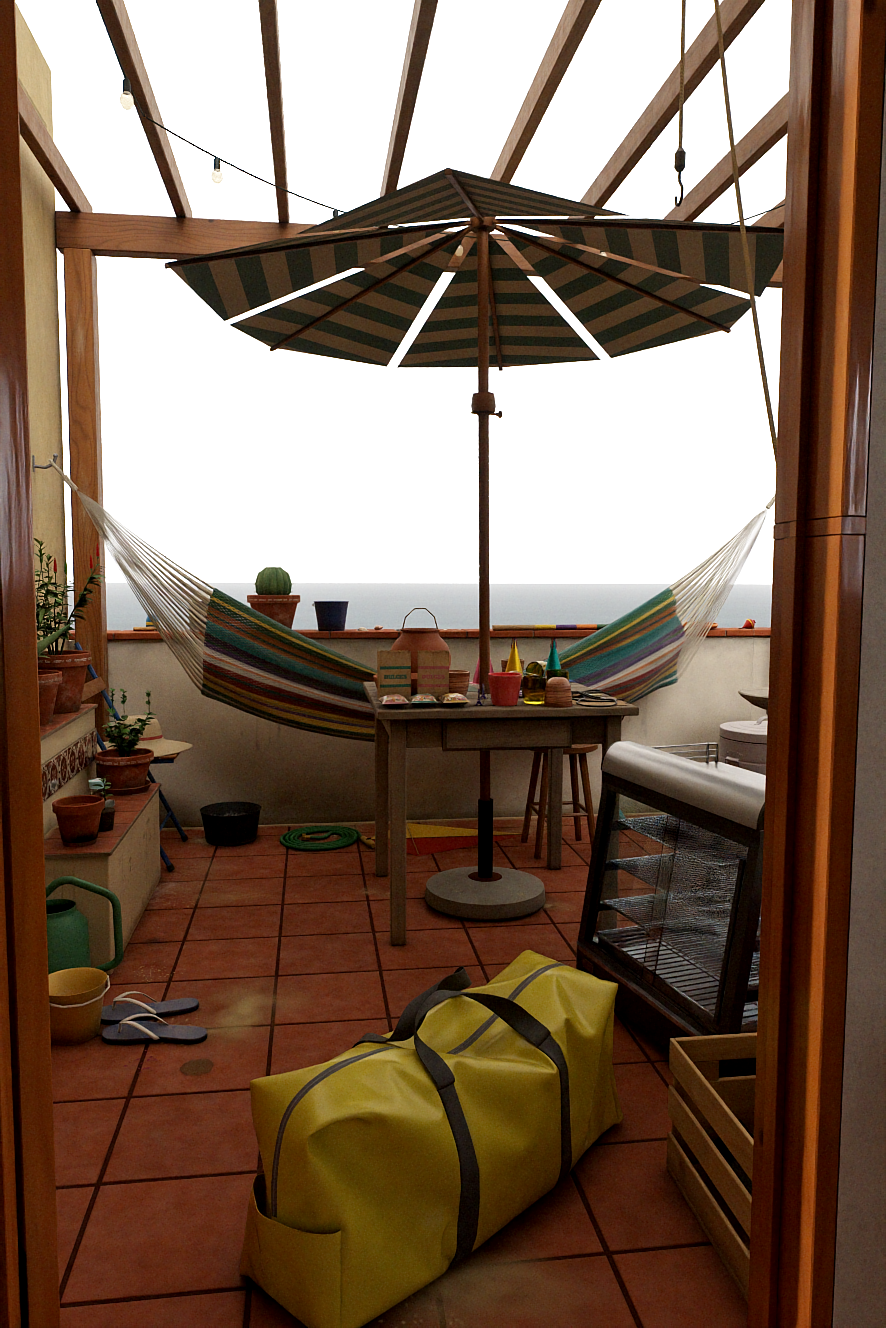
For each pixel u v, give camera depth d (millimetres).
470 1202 1493
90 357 3832
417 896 3305
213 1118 1944
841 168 1027
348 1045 2250
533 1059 1673
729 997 1971
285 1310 1435
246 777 4228
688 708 4481
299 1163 1374
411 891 3357
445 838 4038
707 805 2103
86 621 3919
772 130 3133
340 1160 1411
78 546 3889
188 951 2812
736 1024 1965
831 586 1054
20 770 1106
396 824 2827
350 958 2764
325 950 2823
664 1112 1970
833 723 1054
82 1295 1464
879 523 1040
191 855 3785
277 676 3733
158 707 4150
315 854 3803
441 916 3109
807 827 1110
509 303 3538
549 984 1815
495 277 3386
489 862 3225
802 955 1124
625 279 3246
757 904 1958
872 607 1047
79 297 3807
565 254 3173
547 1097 1633
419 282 3358
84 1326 1403
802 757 1120
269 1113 1451
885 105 1000
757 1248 1245
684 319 3450
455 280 3369
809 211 1075
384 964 2722
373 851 3855
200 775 4200
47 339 3675
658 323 3494
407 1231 1454
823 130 1062
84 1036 2258
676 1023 2105
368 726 3840
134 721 3651
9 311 1065
